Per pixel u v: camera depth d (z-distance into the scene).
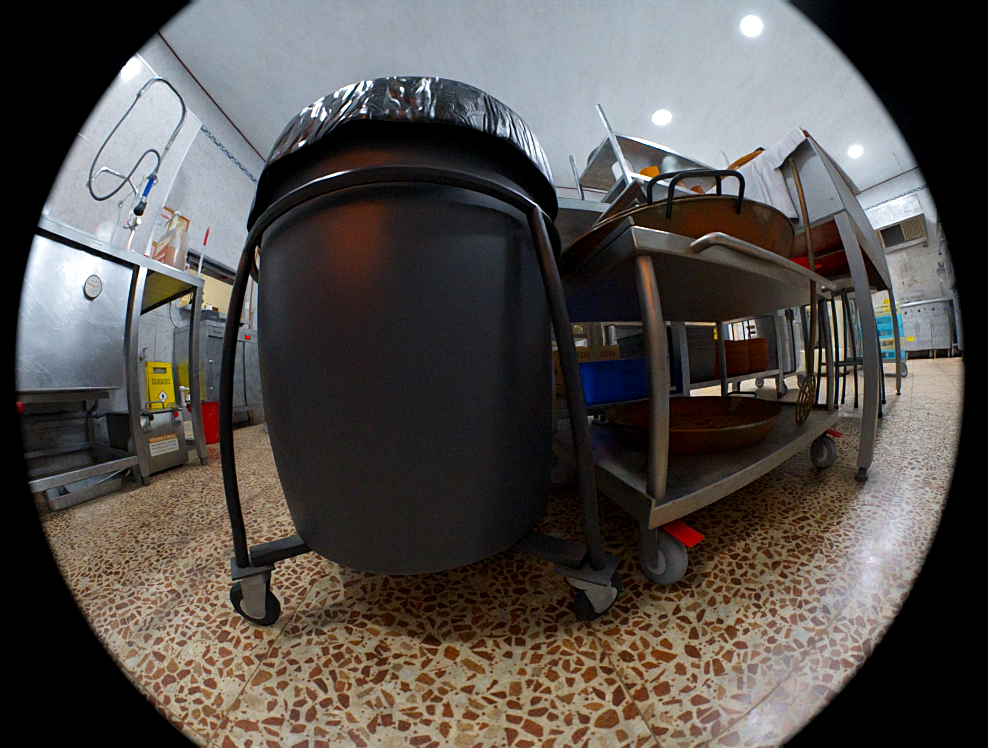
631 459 0.411
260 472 0.765
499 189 0.216
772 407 0.386
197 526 0.333
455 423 0.220
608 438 0.563
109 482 0.244
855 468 0.237
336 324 0.194
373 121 0.186
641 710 0.091
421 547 0.210
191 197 1.139
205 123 0.910
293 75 1.095
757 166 0.372
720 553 0.270
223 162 1.373
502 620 0.254
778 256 0.229
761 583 0.173
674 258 0.266
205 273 1.656
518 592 0.307
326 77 1.277
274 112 1.413
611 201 1.284
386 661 0.178
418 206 0.203
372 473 0.201
